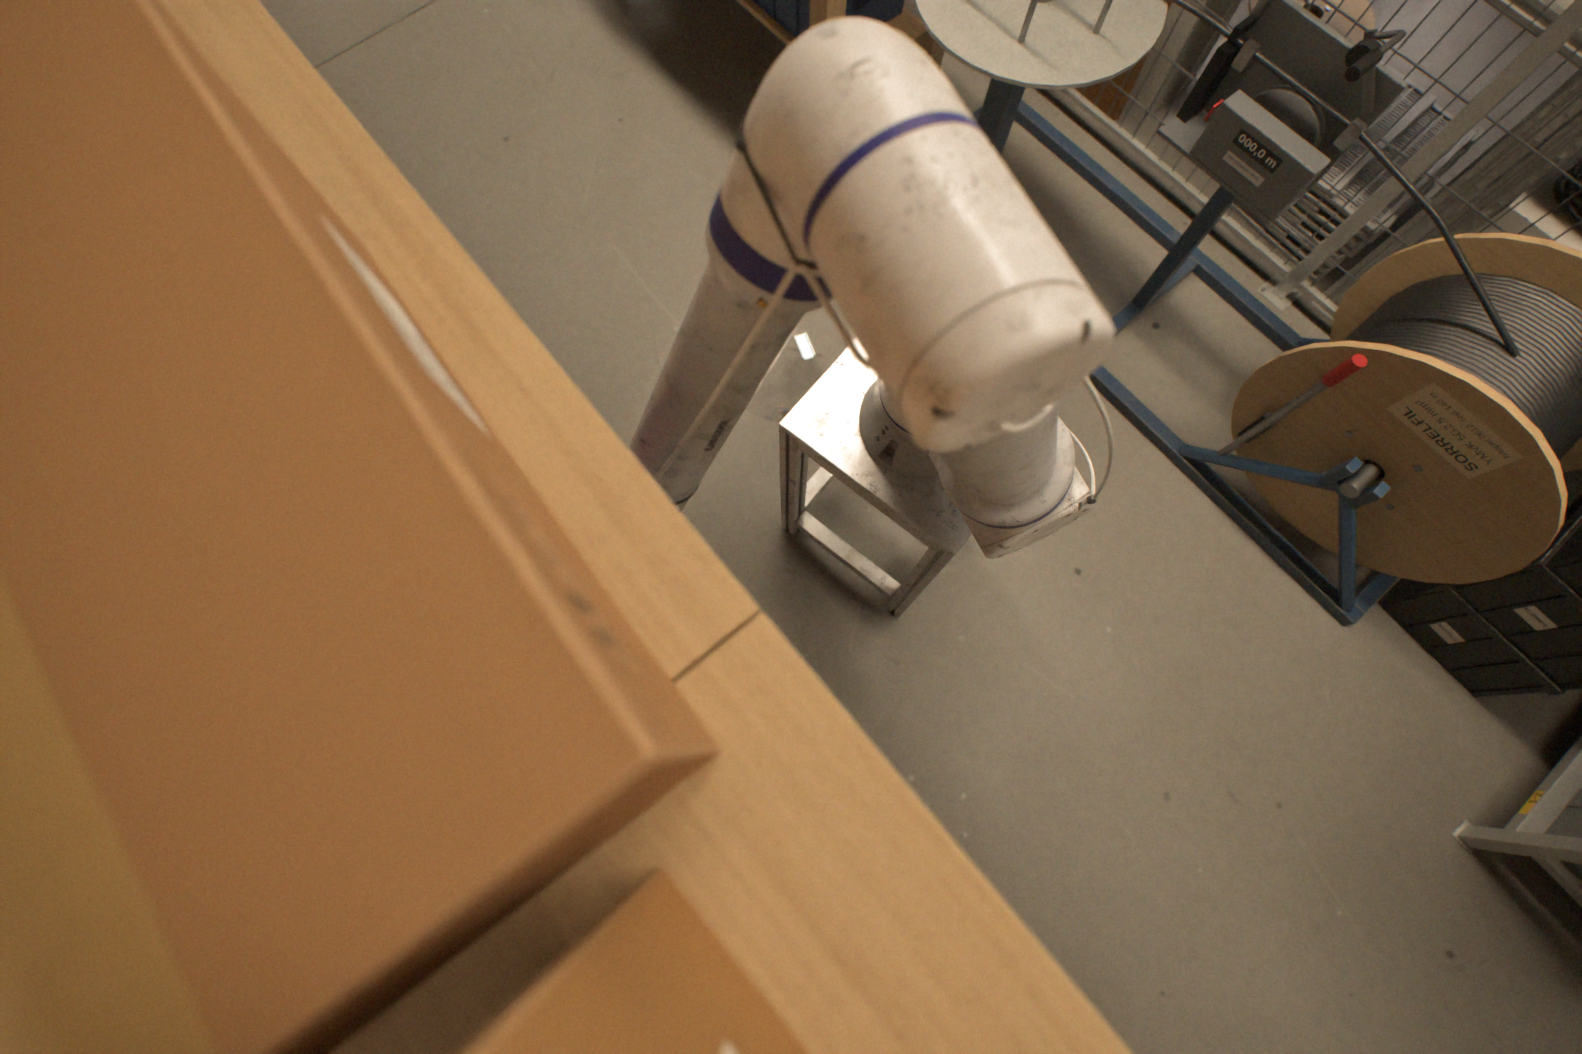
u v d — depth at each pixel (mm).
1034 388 398
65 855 189
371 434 224
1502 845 1510
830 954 358
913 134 384
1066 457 835
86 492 219
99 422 226
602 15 2357
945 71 2274
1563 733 1673
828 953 358
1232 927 1562
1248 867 1597
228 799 193
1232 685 1714
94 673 203
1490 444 1259
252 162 258
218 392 229
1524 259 1372
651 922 293
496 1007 352
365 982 182
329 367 231
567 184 2157
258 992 180
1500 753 1661
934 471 1185
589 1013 196
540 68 2292
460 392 405
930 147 381
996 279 357
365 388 229
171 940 183
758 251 493
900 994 353
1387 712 1691
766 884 368
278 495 219
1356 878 1587
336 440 224
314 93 523
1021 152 2179
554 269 2070
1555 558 1358
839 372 1265
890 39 409
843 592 1789
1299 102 1336
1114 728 1688
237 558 213
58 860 189
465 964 358
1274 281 2035
